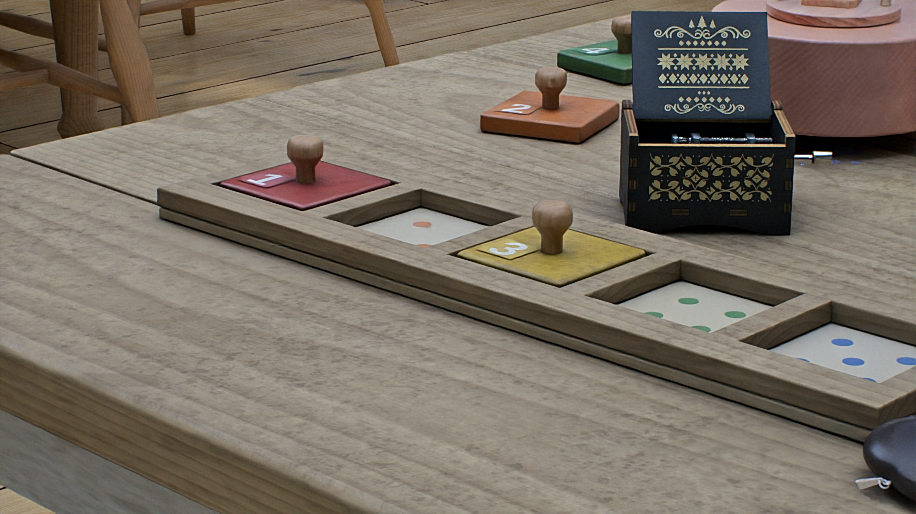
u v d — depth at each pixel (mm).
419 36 3466
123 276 826
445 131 1022
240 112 1053
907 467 638
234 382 726
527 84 1107
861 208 911
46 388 745
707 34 916
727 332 735
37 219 892
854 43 961
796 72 970
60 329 772
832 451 674
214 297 804
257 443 678
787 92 974
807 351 740
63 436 744
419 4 3693
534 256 806
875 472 644
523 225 844
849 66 964
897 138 1013
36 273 829
